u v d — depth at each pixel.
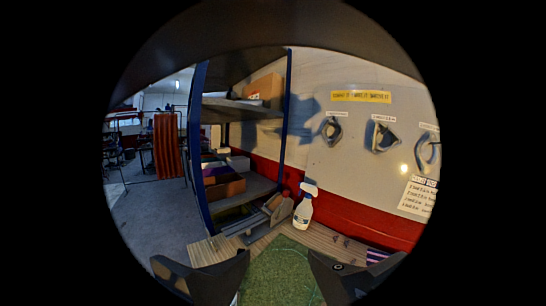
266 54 0.542
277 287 0.194
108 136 2.266
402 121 0.207
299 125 0.570
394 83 0.202
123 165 2.049
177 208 1.391
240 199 0.506
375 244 0.272
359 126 0.338
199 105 0.293
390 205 0.247
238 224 0.388
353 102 0.339
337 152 0.419
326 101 0.424
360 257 0.251
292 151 0.622
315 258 0.060
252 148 0.919
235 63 0.641
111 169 1.454
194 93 0.270
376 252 0.239
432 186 0.114
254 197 0.559
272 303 0.138
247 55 0.550
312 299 0.139
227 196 0.501
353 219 0.377
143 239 0.575
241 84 0.992
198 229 1.137
